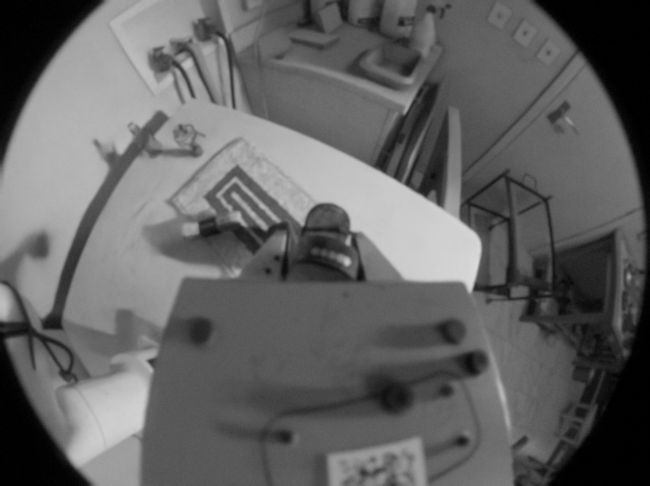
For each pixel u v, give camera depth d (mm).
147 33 272
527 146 708
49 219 259
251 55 524
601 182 424
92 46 140
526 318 1111
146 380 183
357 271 90
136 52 255
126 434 113
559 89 340
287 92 641
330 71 494
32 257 222
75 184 309
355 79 485
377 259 92
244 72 615
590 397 838
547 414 934
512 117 651
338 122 672
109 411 106
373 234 323
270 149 357
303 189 334
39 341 58
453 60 614
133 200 338
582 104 289
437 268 312
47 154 190
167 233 322
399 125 1016
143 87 351
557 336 1134
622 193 310
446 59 631
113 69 236
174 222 327
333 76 490
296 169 347
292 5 509
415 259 315
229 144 361
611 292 440
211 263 312
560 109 406
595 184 469
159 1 210
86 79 187
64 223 313
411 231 325
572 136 445
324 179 343
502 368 1114
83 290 294
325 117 680
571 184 619
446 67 669
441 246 319
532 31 235
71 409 67
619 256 394
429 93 859
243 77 644
